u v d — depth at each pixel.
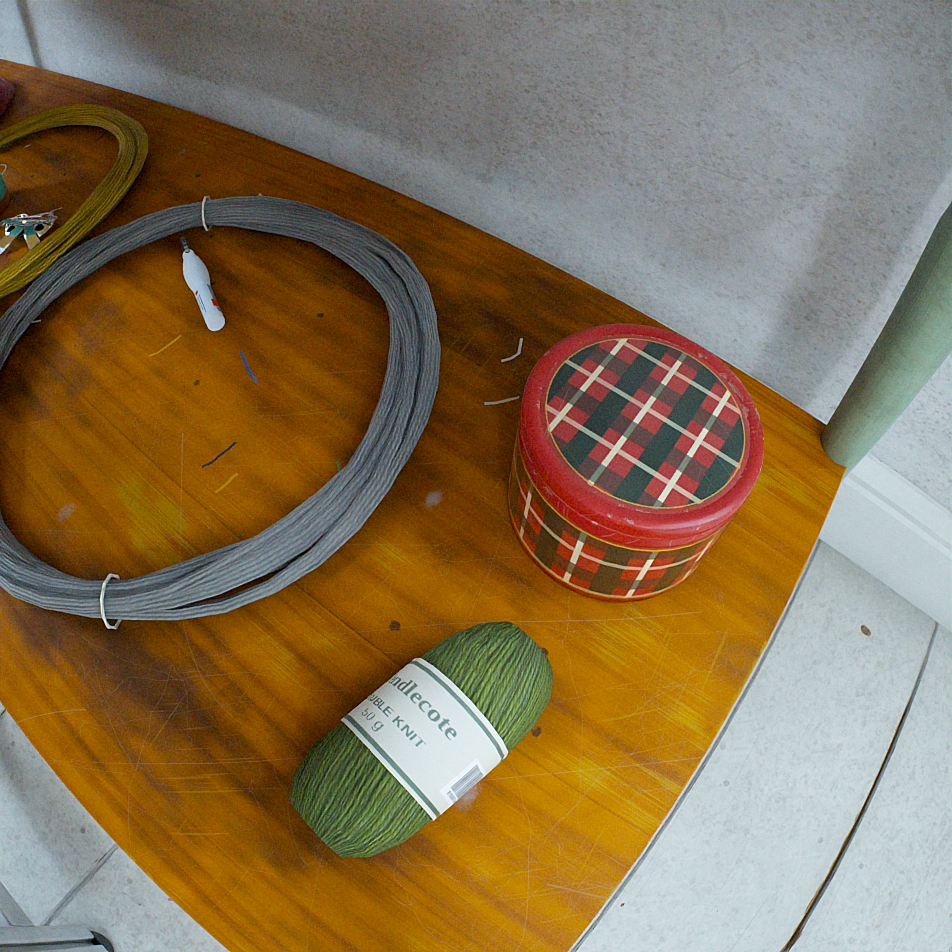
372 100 0.660
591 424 0.378
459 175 0.673
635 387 0.392
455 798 0.330
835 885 0.493
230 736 0.379
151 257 0.588
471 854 0.350
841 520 0.641
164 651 0.403
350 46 0.615
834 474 0.484
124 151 0.643
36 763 0.532
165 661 0.400
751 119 0.437
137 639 0.406
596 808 0.364
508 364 0.526
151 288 0.566
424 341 0.501
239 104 0.790
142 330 0.540
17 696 0.378
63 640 0.401
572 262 0.669
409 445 0.461
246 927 0.319
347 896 0.334
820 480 0.481
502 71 0.543
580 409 0.383
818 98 0.388
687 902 0.496
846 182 0.422
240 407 0.500
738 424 0.382
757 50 0.390
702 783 0.554
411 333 0.505
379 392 0.509
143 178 0.659
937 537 0.564
